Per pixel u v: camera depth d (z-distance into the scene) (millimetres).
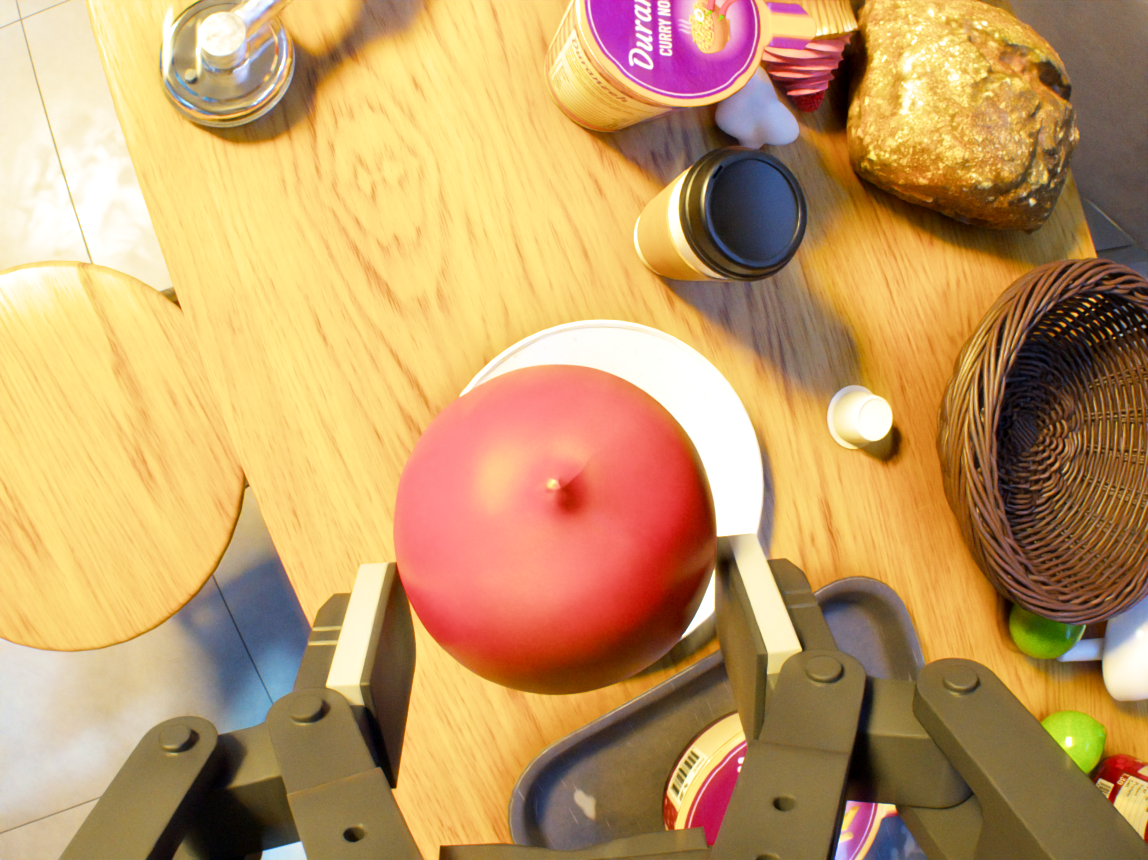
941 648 603
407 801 505
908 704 124
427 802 509
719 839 94
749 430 531
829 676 122
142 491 730
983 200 537
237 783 119
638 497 135
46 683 1298
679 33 418
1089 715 653
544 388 142
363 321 489
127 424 724
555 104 512
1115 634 609
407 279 494
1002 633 619
